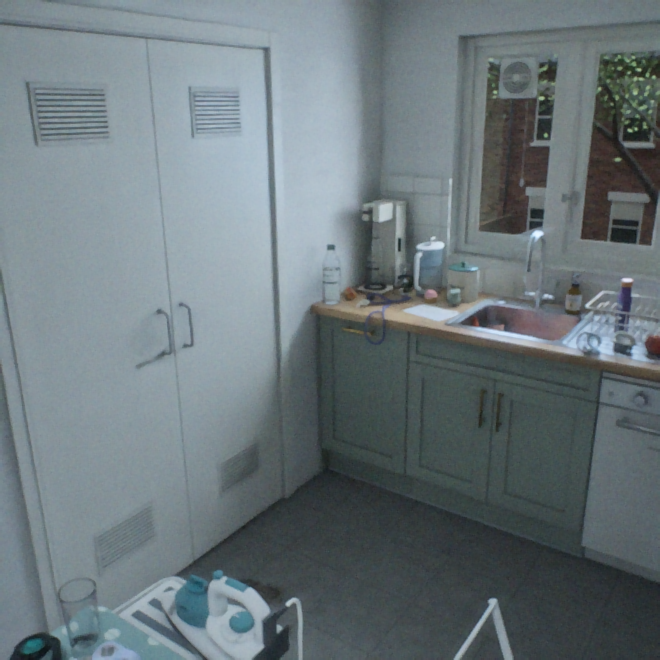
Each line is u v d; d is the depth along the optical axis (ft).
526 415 8.706
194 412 8.473
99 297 6.997
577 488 8.533
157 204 7.413
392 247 10.753
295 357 10.059
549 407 8.462
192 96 7.540
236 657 3.599
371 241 11.282
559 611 8.036
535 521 9.259
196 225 7.947
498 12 9.370
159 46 7.071
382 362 9.831
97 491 7.418
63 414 6.883
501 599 8.245
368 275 11.394
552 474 8.713
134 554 8.044
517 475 9.019
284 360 9.763
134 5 6.733
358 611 8.078
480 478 9.344
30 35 5.923
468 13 9.613
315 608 8.136
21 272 6.238
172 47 7.212
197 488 8.767
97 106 6.575
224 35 7.723
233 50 7.949
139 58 6.893
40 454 6.742
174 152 7.483
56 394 6.774
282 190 9.059
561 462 8.594
